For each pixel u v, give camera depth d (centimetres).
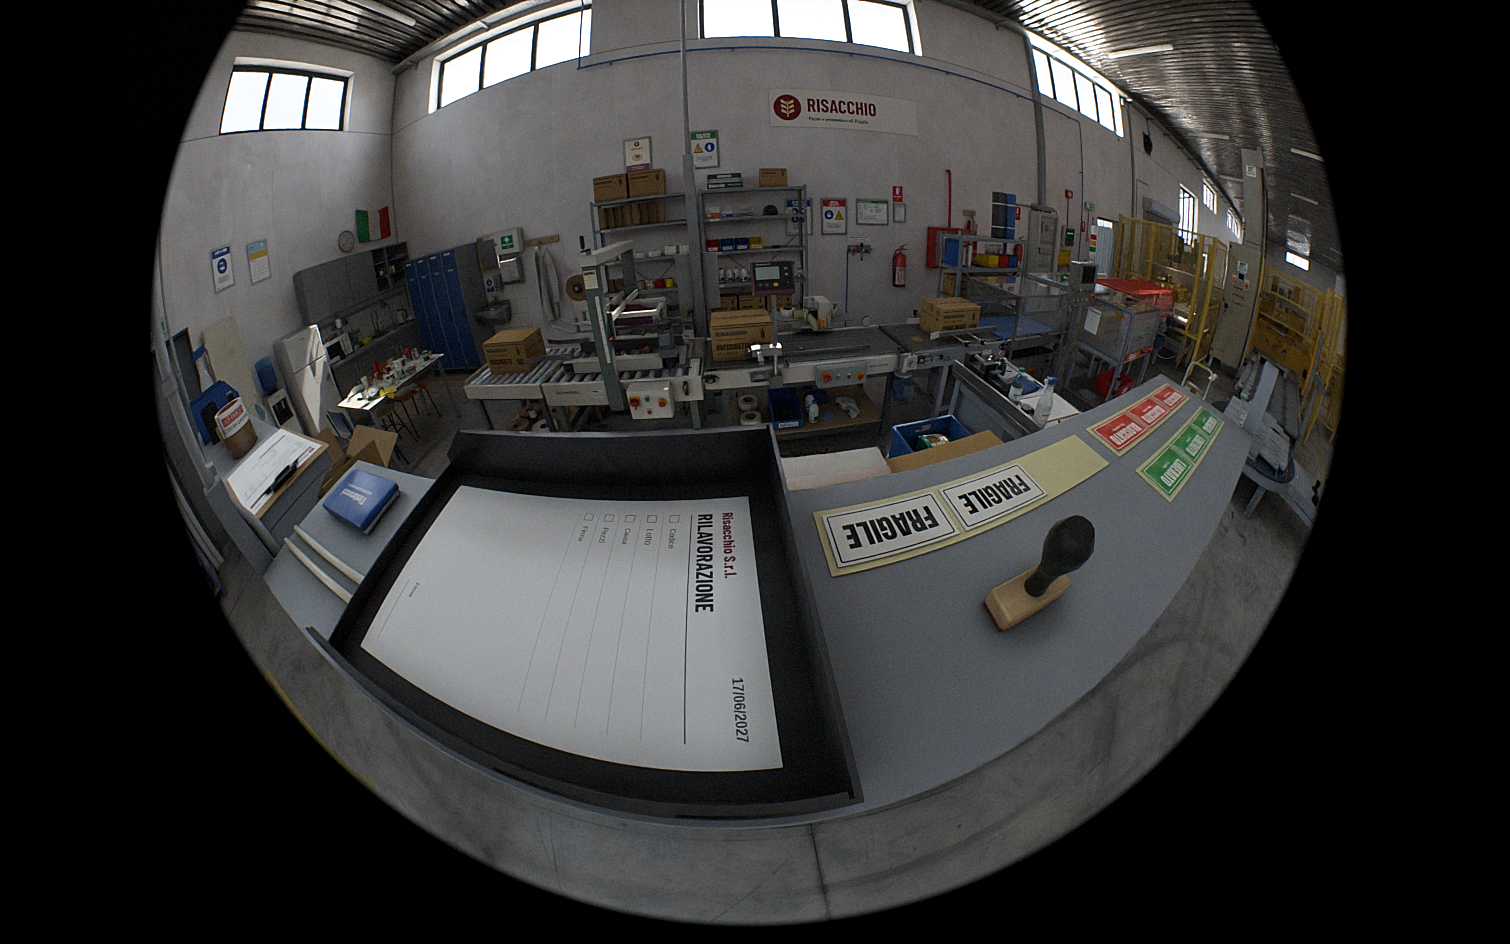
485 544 19.1
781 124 367.0
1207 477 11.0
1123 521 14.4
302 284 158.4
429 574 14.4
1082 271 185.8
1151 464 17.6
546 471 26.9
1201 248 173.9
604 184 348.8
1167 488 13.9
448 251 328.7
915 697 9.7
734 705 10.6
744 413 252.2
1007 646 10.6
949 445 85.4
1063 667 7.2
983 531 19.7
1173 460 16.1
